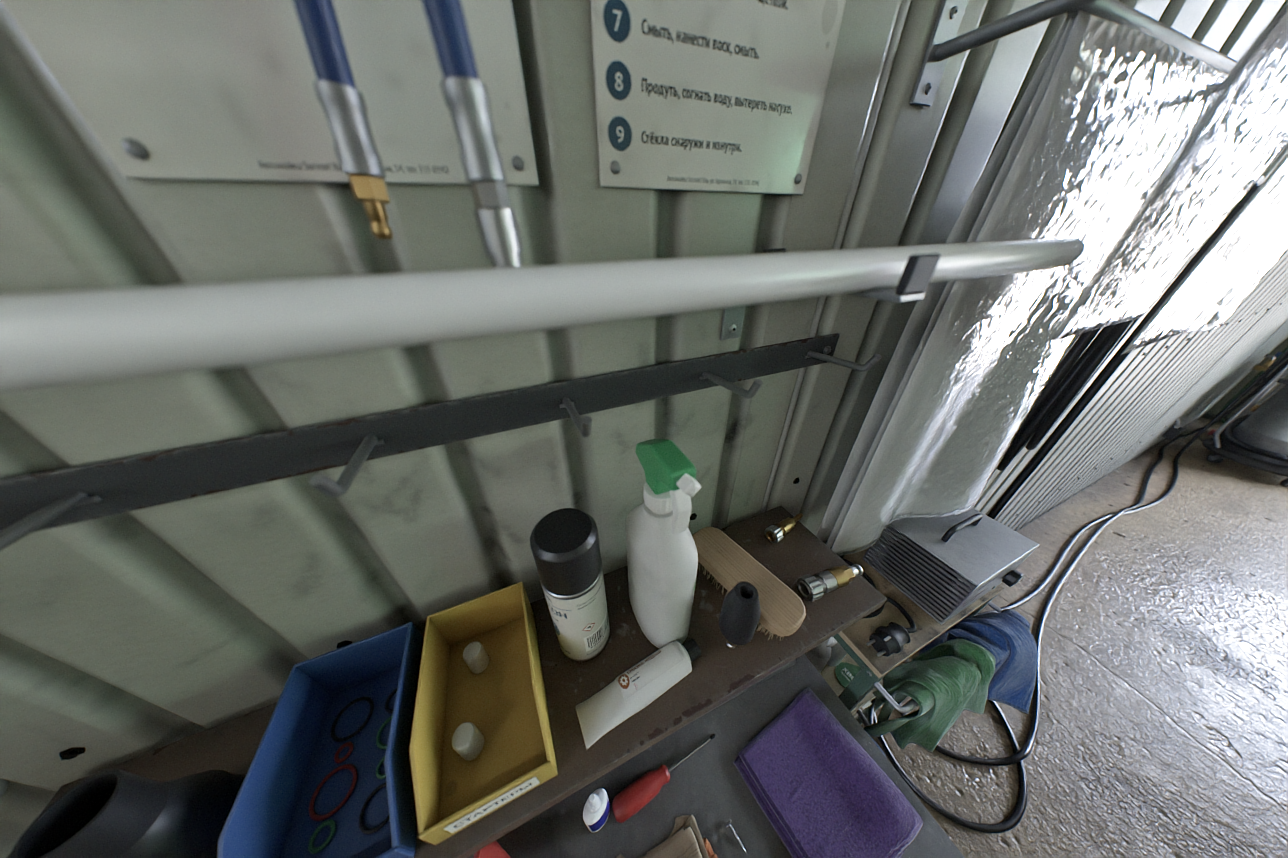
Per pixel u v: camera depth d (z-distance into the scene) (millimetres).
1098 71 261
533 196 242
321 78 149
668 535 313
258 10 153
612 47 207
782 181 296
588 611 330
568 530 300
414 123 190
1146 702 1239
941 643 676
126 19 142
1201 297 299
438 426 277
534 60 204
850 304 416
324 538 297
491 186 155
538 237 256
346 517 304
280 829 266
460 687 358
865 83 286
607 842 466
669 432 410
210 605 292
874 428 455
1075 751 1128
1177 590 1611
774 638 397
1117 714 1211
